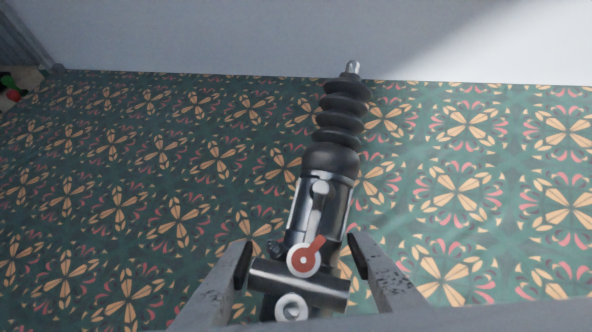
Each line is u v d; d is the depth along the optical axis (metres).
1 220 0.599
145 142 0.642
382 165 0.492
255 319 0.399
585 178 0.415
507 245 0.388
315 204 0.131
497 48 0.501
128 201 0.559
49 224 0.567
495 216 0.411
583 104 0.480
